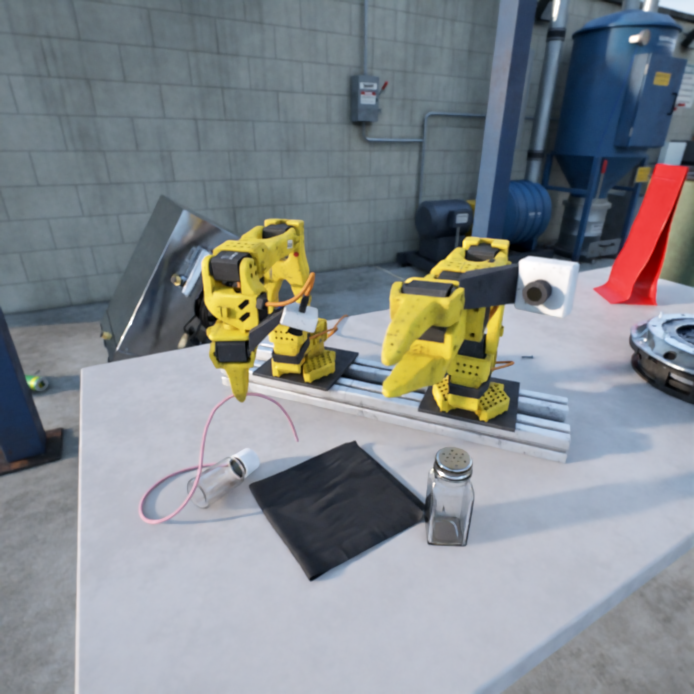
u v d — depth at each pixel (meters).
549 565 0.465
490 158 2.306
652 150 5.758
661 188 1.131
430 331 0.301
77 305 3.177
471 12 3.814
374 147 3.845
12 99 2.608
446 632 0.401
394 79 3.703
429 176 4.233
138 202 3.125
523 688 1.037
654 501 0.551
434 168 4.227
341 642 0.391
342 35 3.372
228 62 3.074
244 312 0.469
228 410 0.709
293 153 3.525
